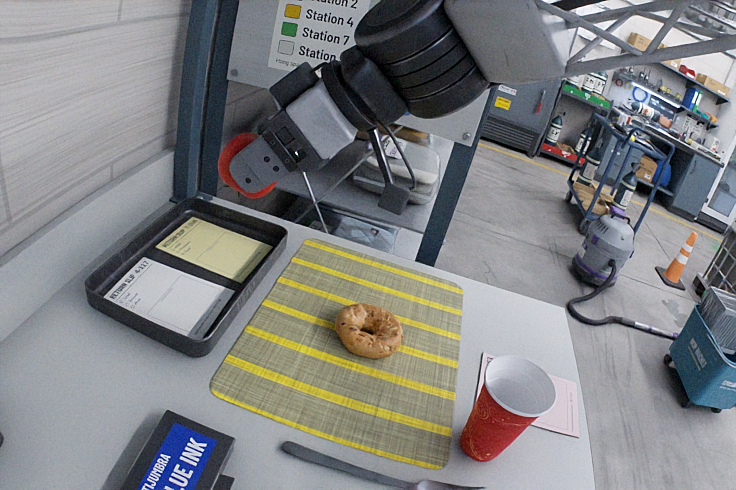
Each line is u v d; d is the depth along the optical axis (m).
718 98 4.596
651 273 3.127
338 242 0.749
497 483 0.413
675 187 4.786
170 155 0.688
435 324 0.624
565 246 3.122
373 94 0.348
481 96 0.667
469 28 0.295
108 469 0.315
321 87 0.342
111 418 0.363
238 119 0.960
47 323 0.427
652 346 2.256
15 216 0.390
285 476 0.374
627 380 1.952
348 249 0.736
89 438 0.333
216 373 0.458
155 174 0.659
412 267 0.738
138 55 0.534
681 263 2.987
